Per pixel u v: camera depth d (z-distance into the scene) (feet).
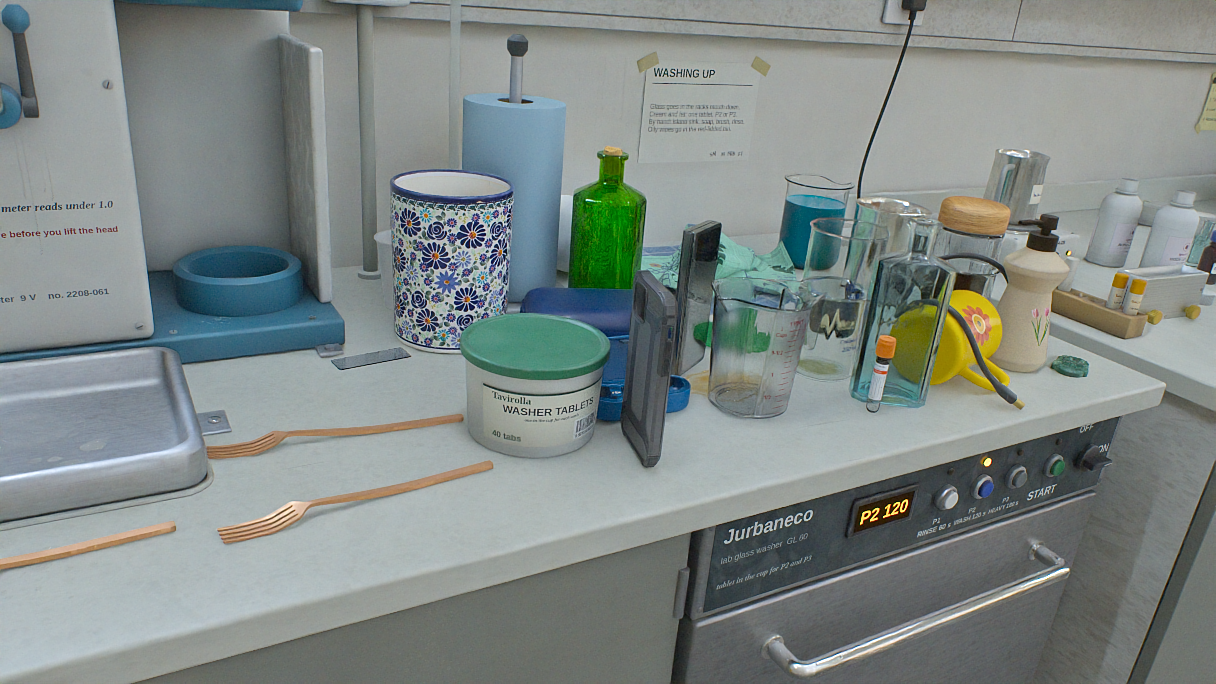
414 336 3.051
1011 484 3.158
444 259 2.913
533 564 2.121
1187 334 3.915
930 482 2.940
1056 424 3.072
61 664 1.640
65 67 2.361
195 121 3.151
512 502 2.247
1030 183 4.563
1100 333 3.830
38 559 1.877
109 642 1.692
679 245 4.537
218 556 1.954
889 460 2.671
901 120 5.204
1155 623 3.724
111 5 2.368
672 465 2.485
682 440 2.625
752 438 2.673
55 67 2.350
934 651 3.377
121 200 2.544
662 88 4.328
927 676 3.425
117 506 2.080
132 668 1.712
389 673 2.157
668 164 4.519
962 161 5.597
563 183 4.264
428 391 2.783
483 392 2.412
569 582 2.341
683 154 4.534
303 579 1.907
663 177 4.534
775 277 3.956
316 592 1.872
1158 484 3.643
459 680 2.280
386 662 2.140
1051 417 3.038
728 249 3.983
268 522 2.073
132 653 1.700
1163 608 3.687
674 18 4.059
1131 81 6.138
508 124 3.206
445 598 2.155
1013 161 4.550
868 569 2.947
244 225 3.366
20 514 1.992
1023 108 5.692
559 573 2.311
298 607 1.844
